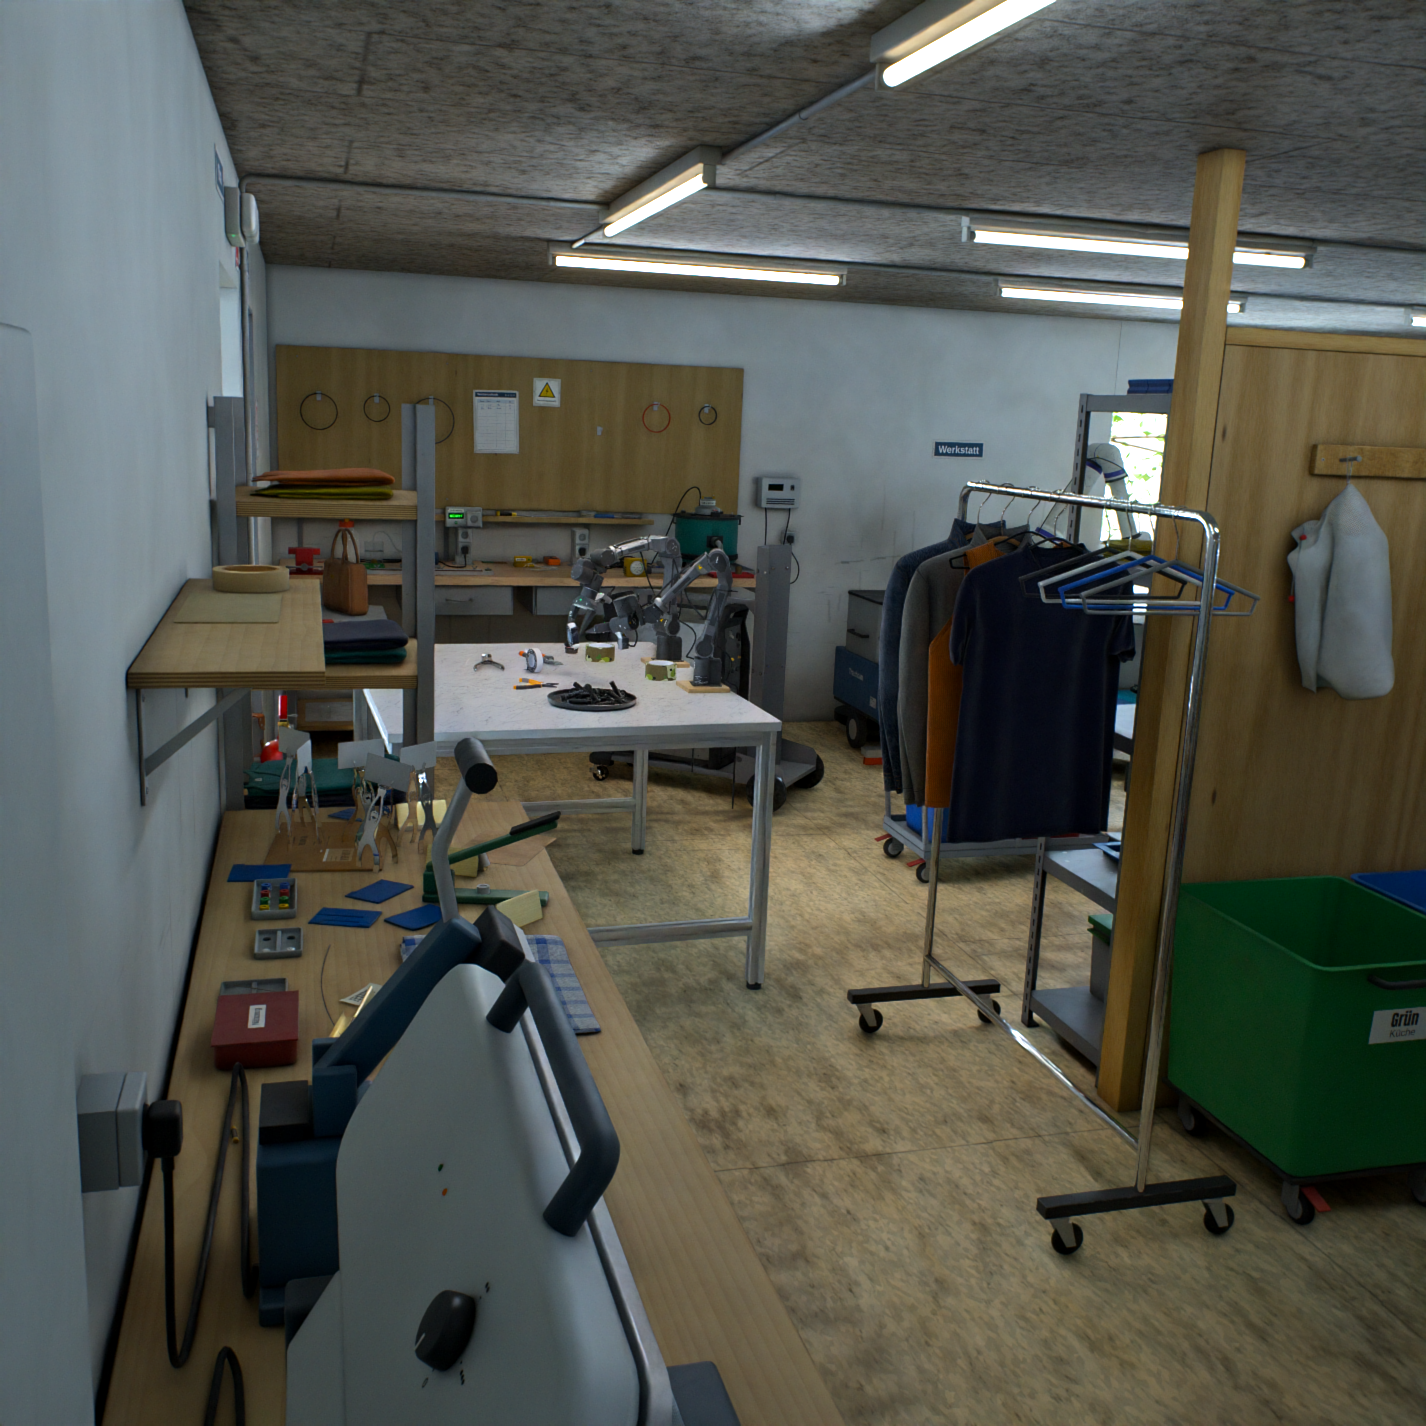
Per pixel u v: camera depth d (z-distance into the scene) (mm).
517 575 6828
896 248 5181
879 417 7813
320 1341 933
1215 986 3304
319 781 3095
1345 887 3542
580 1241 765
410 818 2668
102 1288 1235
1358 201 3743
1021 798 3390
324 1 2267
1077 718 3395
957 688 3413
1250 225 4249
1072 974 4501
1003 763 3350
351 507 2821
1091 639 3355
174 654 1563
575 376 7303
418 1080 1049
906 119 2966
